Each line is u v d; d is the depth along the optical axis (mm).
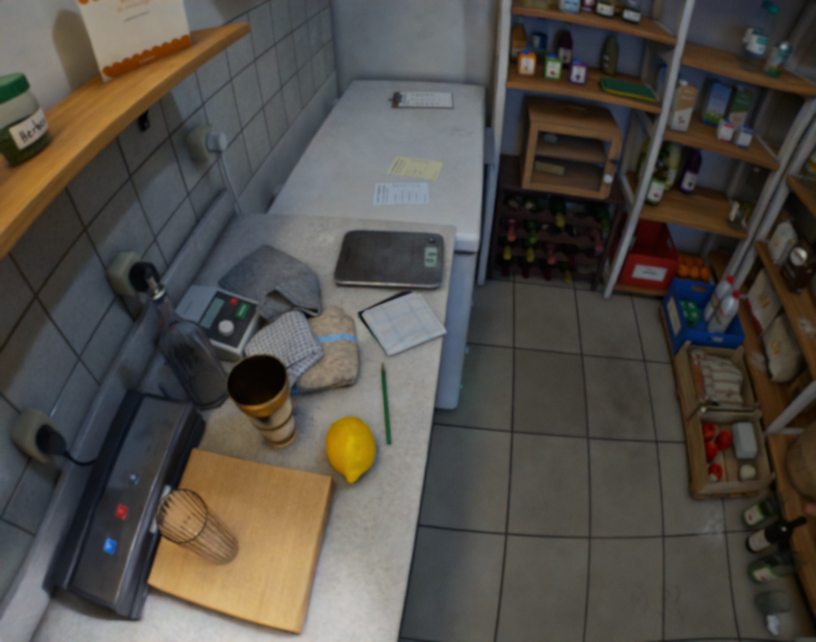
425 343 874
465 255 1199
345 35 1740
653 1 1343
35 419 529
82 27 529
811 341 1292
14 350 521
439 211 1218
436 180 1315
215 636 535
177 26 556
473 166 1364
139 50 543
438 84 1814
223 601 540
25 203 327
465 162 1380
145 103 475
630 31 1219
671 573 1305
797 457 1263
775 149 1585
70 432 652
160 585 546
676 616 1197
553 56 1434
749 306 1845
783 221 1675
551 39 1607
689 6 1098
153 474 628
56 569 512
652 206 1795
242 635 540
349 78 1896
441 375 1600
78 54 538
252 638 538
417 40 1720
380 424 768
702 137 1486
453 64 1780
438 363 846
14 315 518
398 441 747
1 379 496
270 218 1142
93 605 542
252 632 545
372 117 1606
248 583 560
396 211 1222
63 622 518
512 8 1263
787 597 1172
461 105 1664
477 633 1258
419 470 713
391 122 1573
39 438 524
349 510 673
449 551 1451
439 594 1354
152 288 616
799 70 1380
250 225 1127
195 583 554
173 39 567
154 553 593
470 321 2094
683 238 2188
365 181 1322
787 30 1294
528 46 1653
